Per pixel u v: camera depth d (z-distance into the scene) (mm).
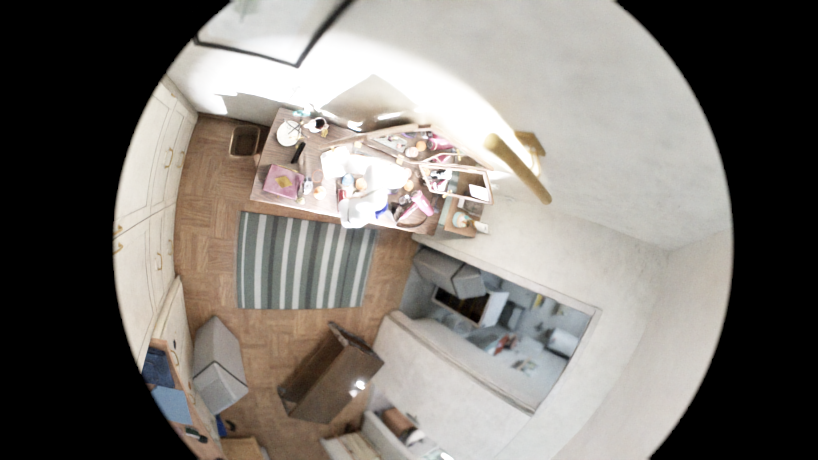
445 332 2871
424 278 2907
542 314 4469
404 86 555
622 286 1154
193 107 661
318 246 1931
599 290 1286
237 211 1338
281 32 258
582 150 541
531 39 229
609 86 232
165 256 746
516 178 1190
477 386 1762
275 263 1680
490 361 2368
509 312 4868
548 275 1596
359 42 349
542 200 797
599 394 1072
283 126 845
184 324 948
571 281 1457
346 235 2097
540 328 4369
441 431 1802
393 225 1495
